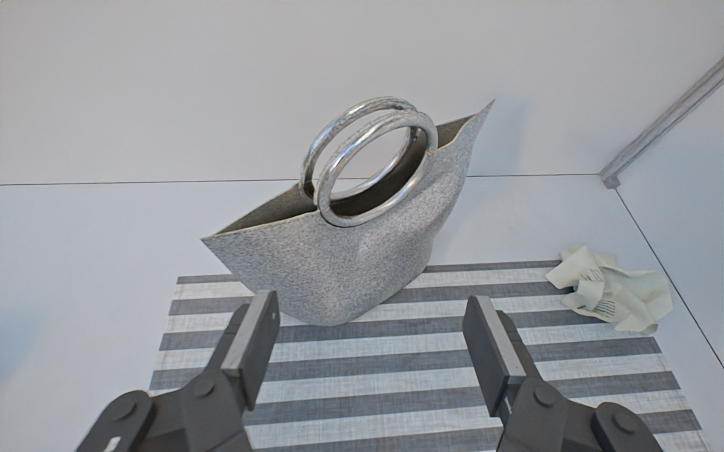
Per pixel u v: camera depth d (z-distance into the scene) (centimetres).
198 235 52.8
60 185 56.5
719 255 46.6
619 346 47.1
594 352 46.4
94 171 54.6
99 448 7.4
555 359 45.6
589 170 64.5
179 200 56.3
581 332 47.9
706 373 45.9
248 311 11.5
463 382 43.3
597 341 47.3
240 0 33.8
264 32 36.8
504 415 9.8
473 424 40.7
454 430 40.3
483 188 61.9
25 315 44.6
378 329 46.3
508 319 12.0
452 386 42.9
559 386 43.7
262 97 44.2
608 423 8.2
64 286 47.1
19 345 42.5
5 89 40.5
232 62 39.6
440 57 41.0
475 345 12.0
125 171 55.1
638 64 44.0
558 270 51.3
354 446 38.8
